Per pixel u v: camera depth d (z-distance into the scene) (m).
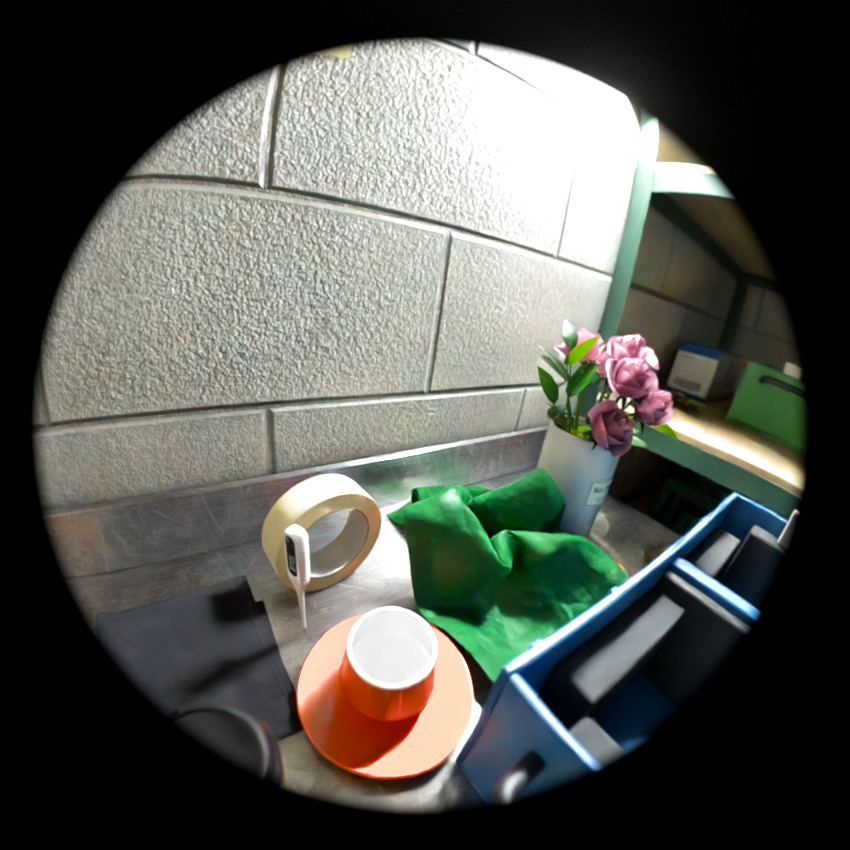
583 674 0.181
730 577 0.336
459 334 0.440
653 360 0.382
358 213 0.314
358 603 0.324
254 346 0.313
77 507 0.267
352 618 0.289
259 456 0.358
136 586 0.292
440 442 0.500
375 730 0.211
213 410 0.315
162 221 0.234
